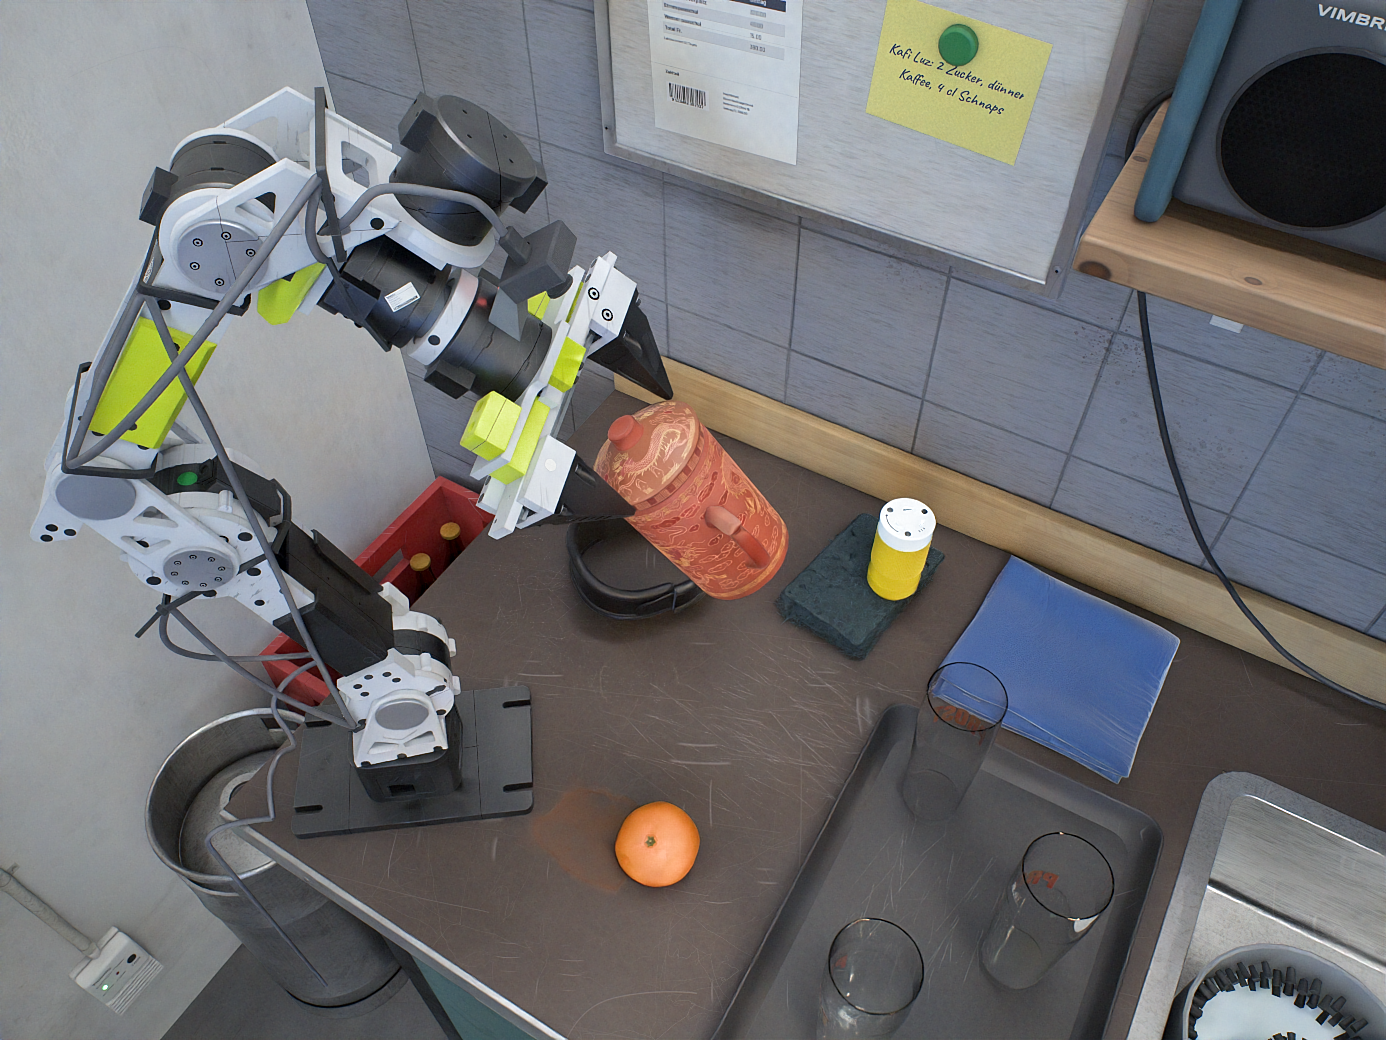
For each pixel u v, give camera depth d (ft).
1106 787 3.160
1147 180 2.031
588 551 3.749
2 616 3.714
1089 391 3.189
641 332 2.242
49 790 4.212
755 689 3.385
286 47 3.818
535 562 3.719
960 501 3.688
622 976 2.818
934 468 3.684
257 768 4.747
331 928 4.826
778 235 3.410
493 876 2.995
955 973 2.806
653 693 3.377
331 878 2.993
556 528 3.818
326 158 1.726
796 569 3.693
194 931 5.423
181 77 3.505
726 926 2.902
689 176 3.352
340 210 1.698
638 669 3.435
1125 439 3.237
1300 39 1.775
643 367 2.244
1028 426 3.399
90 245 3.458
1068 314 3.051
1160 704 3.341
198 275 1.712
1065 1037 2.701
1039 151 2.717
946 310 3.265
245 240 1.686
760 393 3.950
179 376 1.839
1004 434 3.472
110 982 4.811
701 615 3.570
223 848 4.501
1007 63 2.608
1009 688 3.330
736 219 3.456
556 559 3.727
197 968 5.572
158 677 4.499
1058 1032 2.709
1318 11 1.735
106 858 4.648
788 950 2.846
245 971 5.749
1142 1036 2.707
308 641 2.456
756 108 3.070
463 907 2.939
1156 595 3.504
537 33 3.369
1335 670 3.320
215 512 2.162
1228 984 2.820
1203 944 3.401
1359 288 1.979
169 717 4.653
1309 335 1.978
